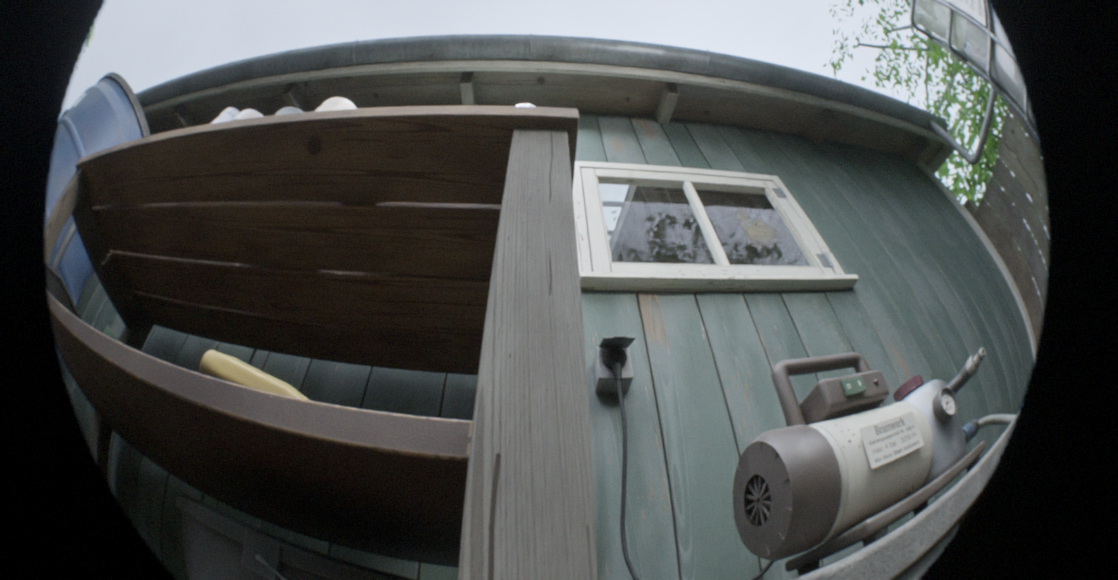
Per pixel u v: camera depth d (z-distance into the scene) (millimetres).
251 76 1489
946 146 1690
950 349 803
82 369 226
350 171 473
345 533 360
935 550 122
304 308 631
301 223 521
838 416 391
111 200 478
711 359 838
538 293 257
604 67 1543
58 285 236
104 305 768
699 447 683
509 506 158
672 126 1752
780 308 952
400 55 1493
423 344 678
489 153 462
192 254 559
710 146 1624
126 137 771
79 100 534
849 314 932
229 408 177
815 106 1674
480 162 469
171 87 1441
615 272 976
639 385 789
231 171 464
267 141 441
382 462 186
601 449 684
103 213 495
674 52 1500
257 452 206
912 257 1133
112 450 435
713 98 1712
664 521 576
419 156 463
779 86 1556
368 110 443
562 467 174
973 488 142
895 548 146
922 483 279
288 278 587
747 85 1556
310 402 190
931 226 1305
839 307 952
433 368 723
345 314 636
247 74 1475
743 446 677
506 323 238
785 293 992
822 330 893
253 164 460
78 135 527
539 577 133
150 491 426
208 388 183
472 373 729
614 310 940
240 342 710
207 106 1649
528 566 137
